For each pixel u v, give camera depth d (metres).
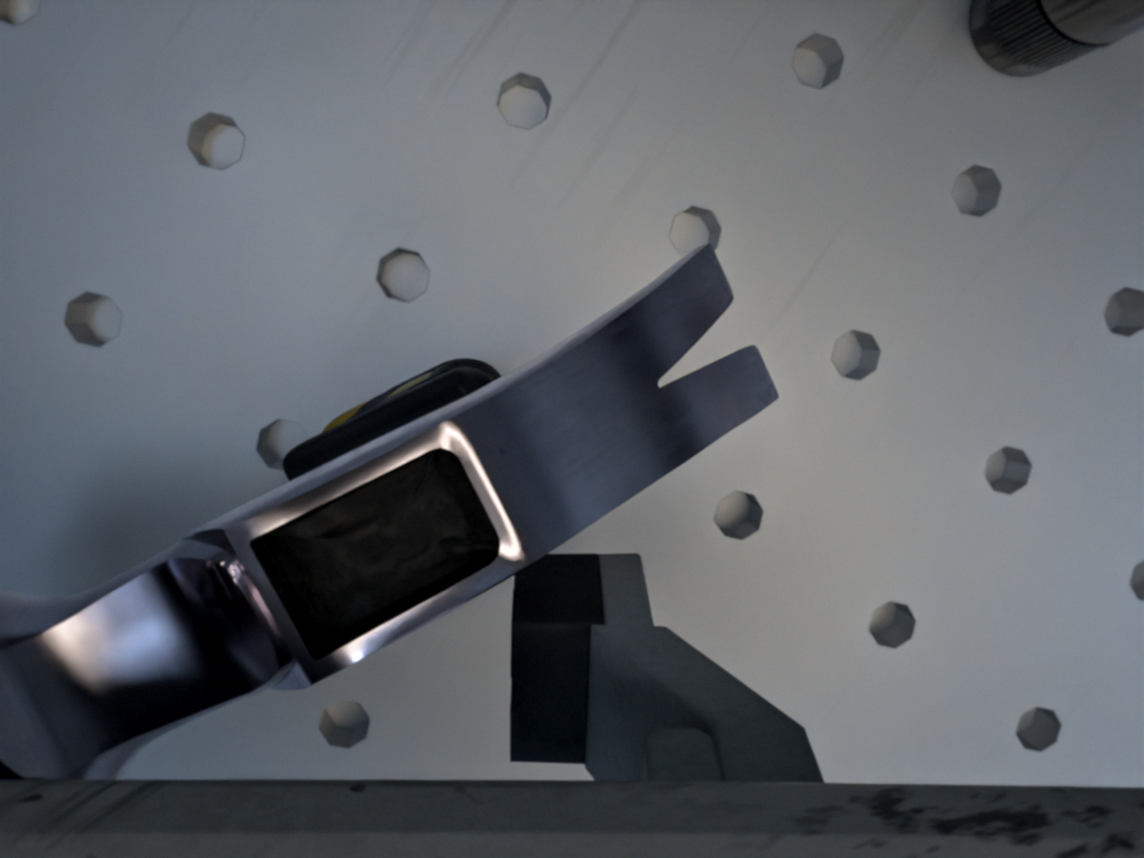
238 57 0.222
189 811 0.060
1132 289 0.251
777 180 0.237
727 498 0.259
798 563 0.250
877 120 0.238
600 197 0.234
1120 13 0.194
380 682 0.243
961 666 0.258
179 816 0.060
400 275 0.243
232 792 0.063
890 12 0.235
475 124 0.229
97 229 0.224
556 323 0.236
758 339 0.242
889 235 0.242
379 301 0.232
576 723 0.102
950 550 0.254
